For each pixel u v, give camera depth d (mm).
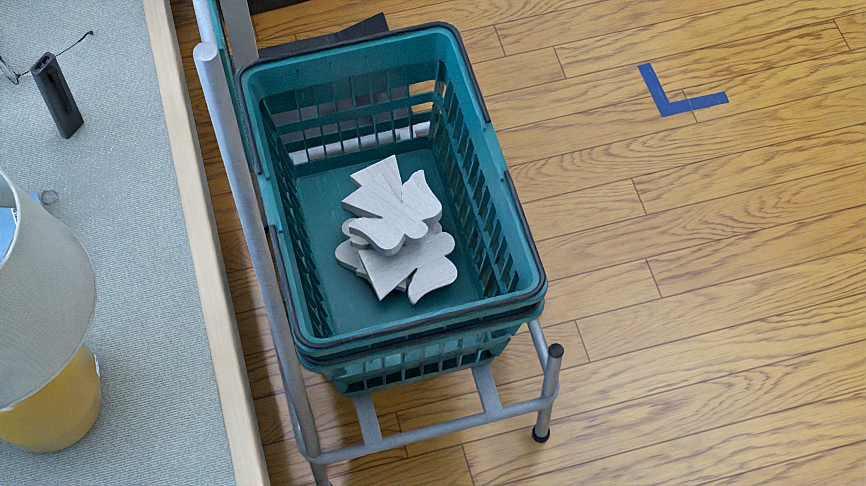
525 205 2034
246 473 1368
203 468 1374
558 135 2104
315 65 1648
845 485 1790
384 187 1703
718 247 1991
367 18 2052
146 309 1474
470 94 1606
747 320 1925
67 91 1547
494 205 1574
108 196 1555
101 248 1517
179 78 1647
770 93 2144
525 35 2214
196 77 2174
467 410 1854
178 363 1438
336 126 2111
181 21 2238
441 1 2256
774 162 2072
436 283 1673
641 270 1971
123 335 1457
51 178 1569
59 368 1156
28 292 1087
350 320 1689
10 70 1603
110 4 1713
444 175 1780
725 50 2192
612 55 2189
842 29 2213
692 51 2192
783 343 1904
